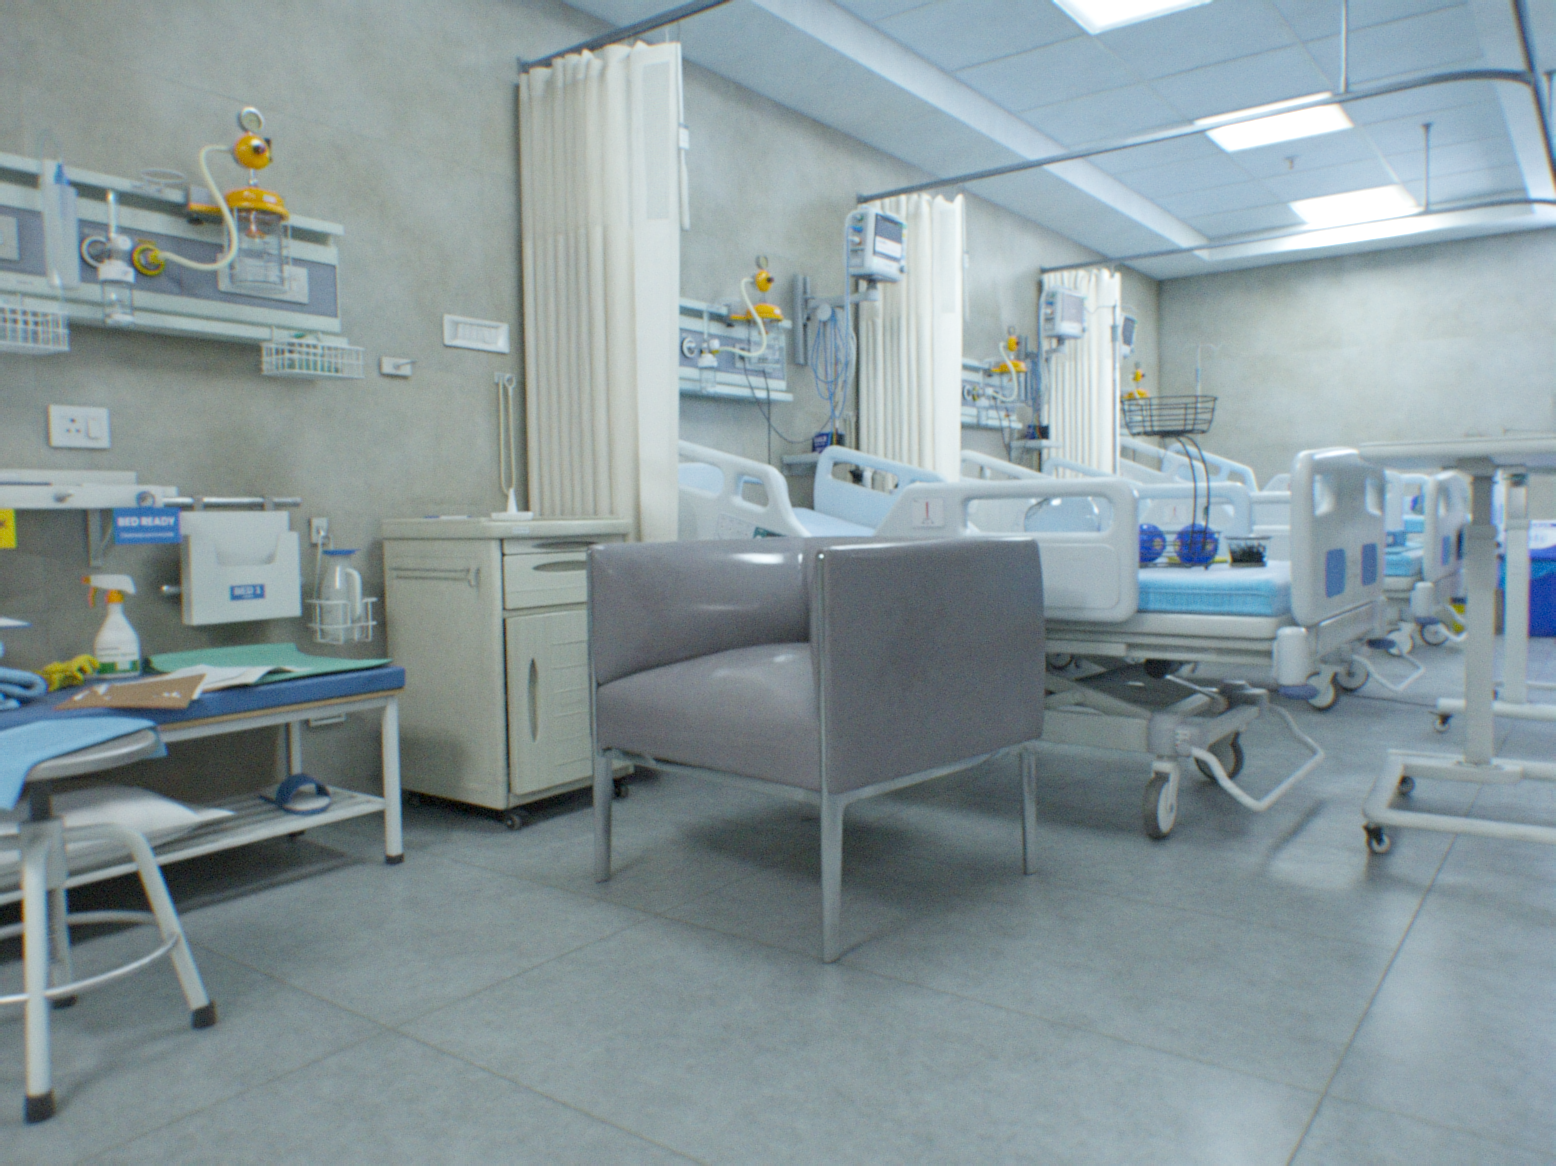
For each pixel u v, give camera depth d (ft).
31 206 7.662
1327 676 14.032
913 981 6.200
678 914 7.301
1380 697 15.047
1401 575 13.156
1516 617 12.288
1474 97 16.300
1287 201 21.711
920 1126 4.738
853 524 13.148
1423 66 15.116
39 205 7.700
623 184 10.791
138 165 8.406
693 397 13.438
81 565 8.149
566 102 10.708
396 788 8.449
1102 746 9.256
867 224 13.894
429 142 10.429
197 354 8.779
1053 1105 4.887
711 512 10.666
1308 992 5.978
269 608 8.909
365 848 8.885
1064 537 8.595
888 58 13.931
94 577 7.946
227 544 8.766
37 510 7.916
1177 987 6.067
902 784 6.905
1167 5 13.131
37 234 7.708
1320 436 24.628
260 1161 4.559
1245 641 8.135
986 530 15.985
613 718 7.712
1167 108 16.545
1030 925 7.007
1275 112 12.849
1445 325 23.121
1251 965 6.341
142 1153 4.631
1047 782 10.667
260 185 9.155
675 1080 5.157
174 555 8.669
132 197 8.234
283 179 9.310
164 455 8.596
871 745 6.600
